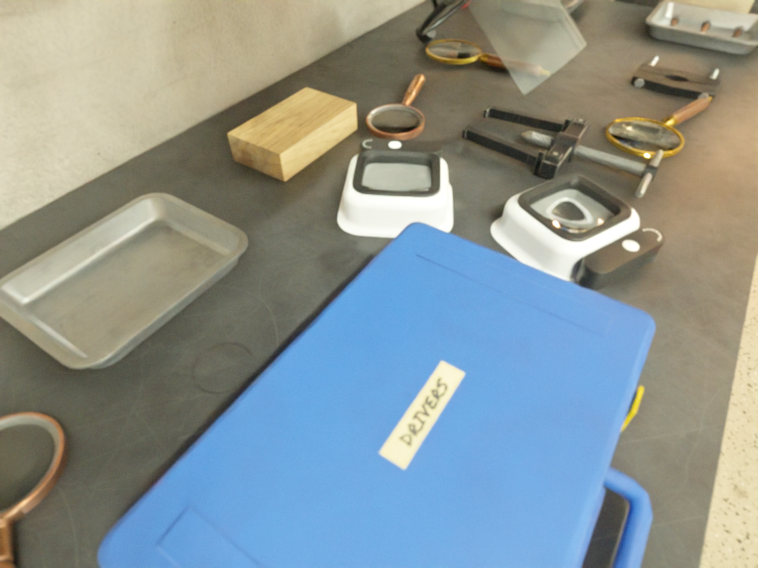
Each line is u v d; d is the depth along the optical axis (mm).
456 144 688
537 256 509
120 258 523
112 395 411
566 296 386
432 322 369
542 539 265
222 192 609
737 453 564
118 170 641
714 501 527
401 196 531
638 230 501
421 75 801
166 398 409
